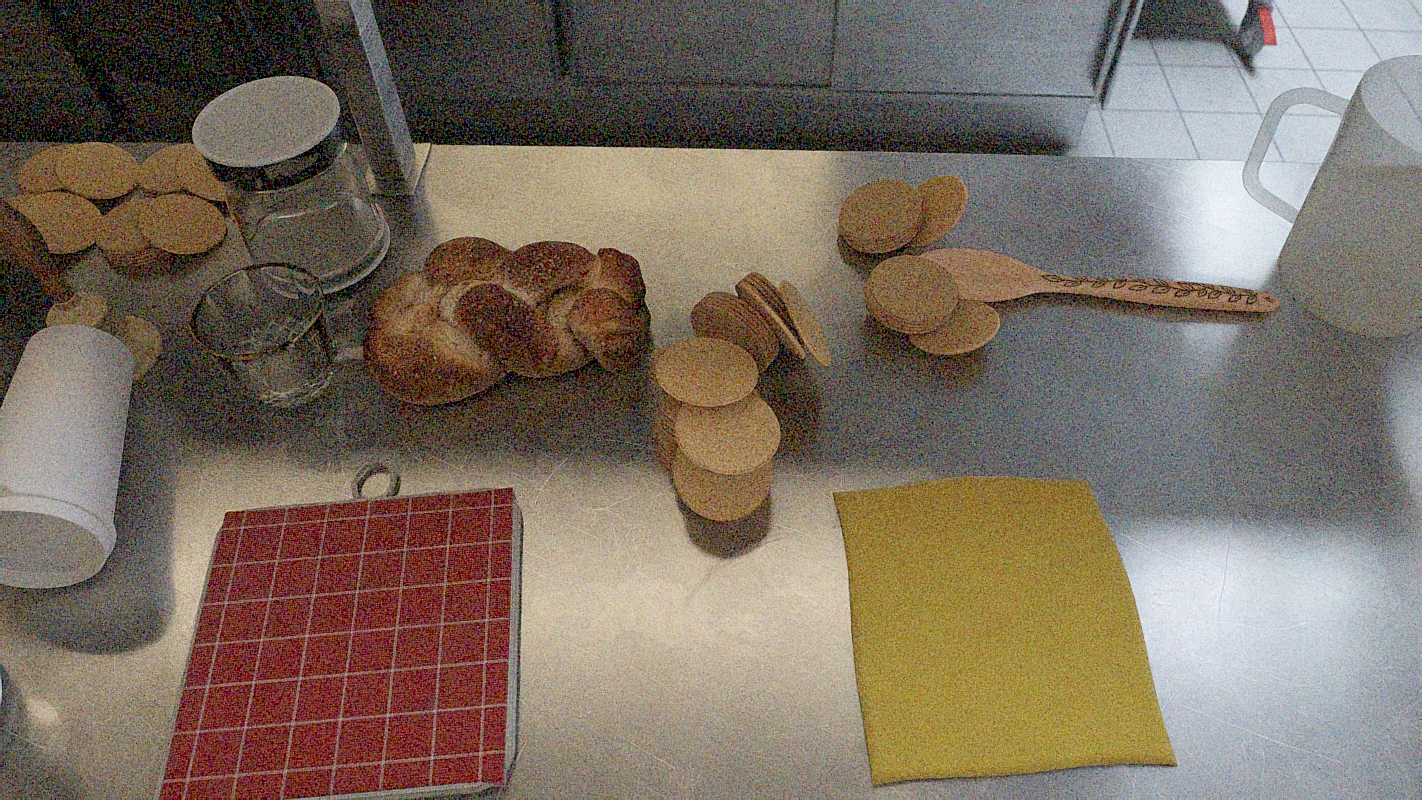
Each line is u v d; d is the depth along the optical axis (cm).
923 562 65.4
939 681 60.3
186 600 64.4
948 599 63.7
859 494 68.7
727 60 216.0
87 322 72.7
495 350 71.0
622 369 76.3
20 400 64.6
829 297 80.8
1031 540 66.3
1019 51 208.8
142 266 84.0
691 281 82.1
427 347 71.0
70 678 61.1
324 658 60.7
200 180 87.9
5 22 214.4
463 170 91.3
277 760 56.8
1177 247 84.0
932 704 59.4
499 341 70.5
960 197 81.5
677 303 80.5
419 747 57.3
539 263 73.5
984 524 67.1
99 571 65.8
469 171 91.2
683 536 67.1
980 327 75.5
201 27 162.1
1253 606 63.3
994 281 80.8
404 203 88.6
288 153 71.0
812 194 88.7
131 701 60.2
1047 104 226.6
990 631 62.3
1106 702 59.3
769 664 61.4
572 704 59.9
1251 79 252.0
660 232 85.8
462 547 65.5
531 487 69.7
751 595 64.3
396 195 88.9
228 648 61.2
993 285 80.5
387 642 61.4
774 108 230.8
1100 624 62.4
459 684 59.6
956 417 73.1
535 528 67.6
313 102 75.2
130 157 91.7
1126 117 242.2
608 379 75.7
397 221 87.1
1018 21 203.5
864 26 206.0
